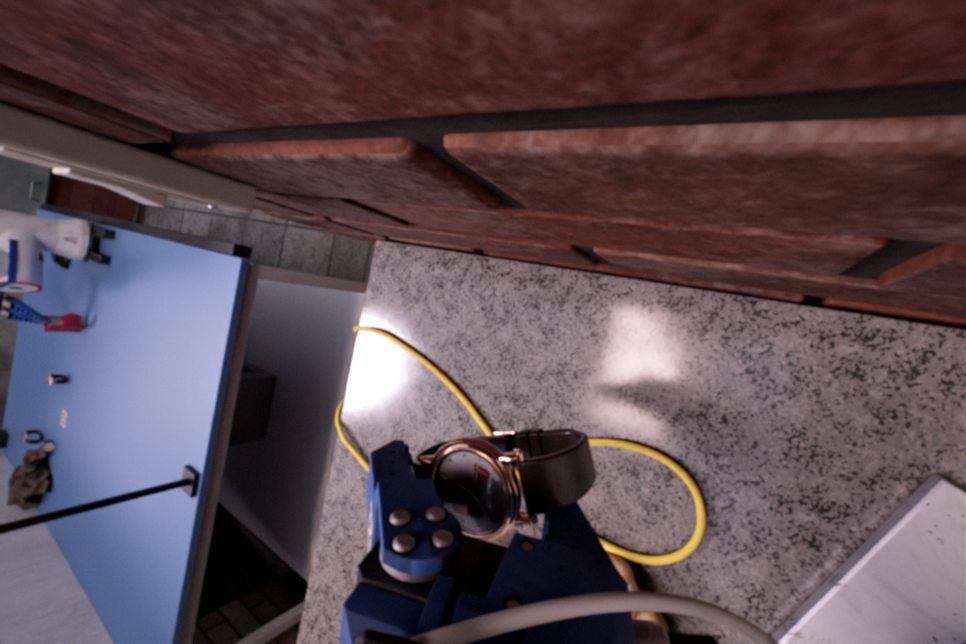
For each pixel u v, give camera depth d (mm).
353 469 447
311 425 1522
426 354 405
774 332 260
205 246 1053
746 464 263
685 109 75
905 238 105
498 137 104
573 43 58
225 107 120
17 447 1813
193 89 110
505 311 362
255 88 100
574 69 65
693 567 274
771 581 252
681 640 105
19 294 3019
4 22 92
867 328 237
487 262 376
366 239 504
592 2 50
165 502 1063
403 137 123
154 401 1137
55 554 1419
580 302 327
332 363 1485
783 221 112
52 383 1485
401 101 90
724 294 276
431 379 400
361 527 435
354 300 1447
